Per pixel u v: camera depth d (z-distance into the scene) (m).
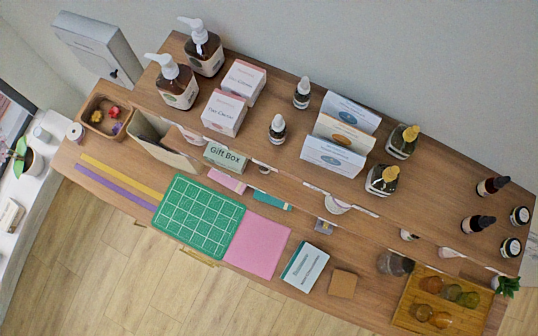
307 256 1.158
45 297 1.986
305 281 1.135
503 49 0.381
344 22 0.505
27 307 1.960
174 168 1.290
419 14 0.413
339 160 0.595
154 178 1.280
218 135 0.684
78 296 1.996
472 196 0.646
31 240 2.062
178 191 1.263
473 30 0.385
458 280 1.155
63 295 1.994
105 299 1.995
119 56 0.927
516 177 0.635
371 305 1.150
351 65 0.601
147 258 2.070
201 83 0.716
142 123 1.139
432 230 0.629
